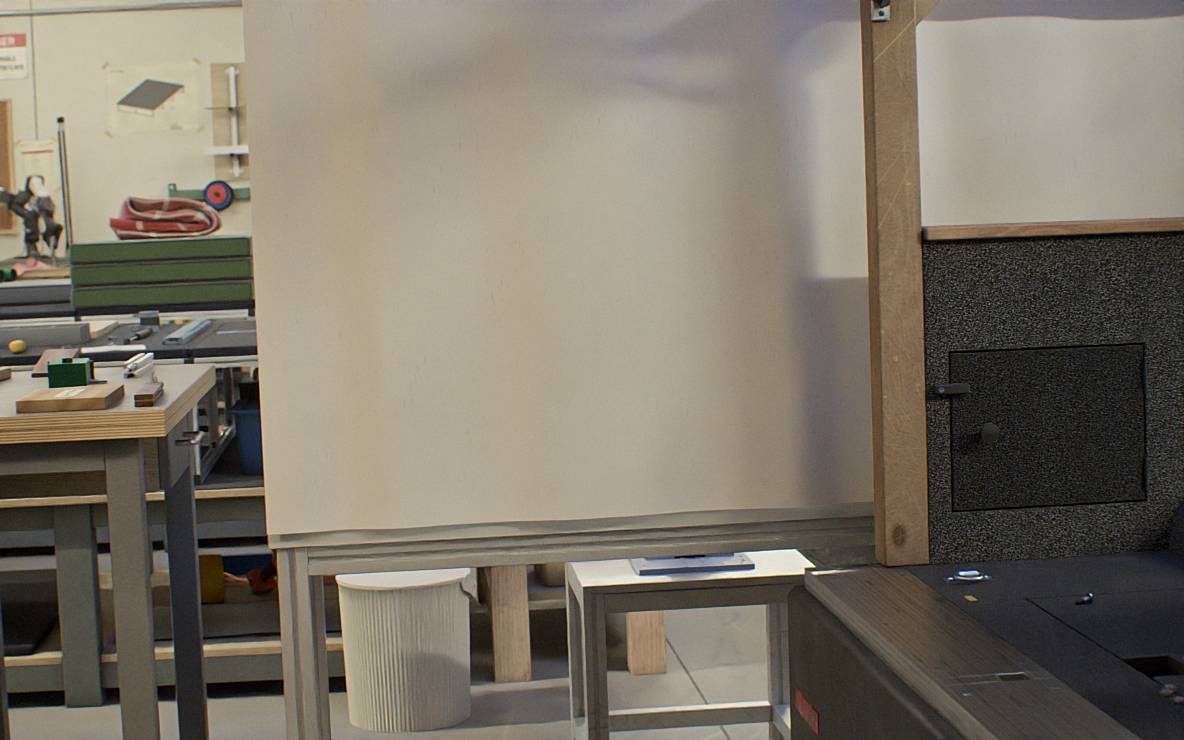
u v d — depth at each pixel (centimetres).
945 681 219.6
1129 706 205.6
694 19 294.0
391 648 466.5
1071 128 300.9
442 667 470.2
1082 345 286.3
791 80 294.8
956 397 285.1
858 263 299.0
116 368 377.5
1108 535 288.7
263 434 291.3
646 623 515.5
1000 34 298.1
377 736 465.9
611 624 578.3
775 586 386.0
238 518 502.2
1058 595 262.0
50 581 590.2
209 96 1166.4
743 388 298.4
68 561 498.0
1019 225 283.0
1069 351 286.1
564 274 293.4
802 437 298.6
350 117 289.4
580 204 293.0
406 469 293.4
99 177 1164.1
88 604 499.2
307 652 297.0
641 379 296.3
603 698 384.4
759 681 504.8
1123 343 286.8
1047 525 287.7
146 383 320.7
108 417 295.7
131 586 302.4
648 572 391.2
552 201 292.5
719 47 294.4
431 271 292.3
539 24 290.6
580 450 295.5
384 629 466.5
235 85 1165.4
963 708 208.0
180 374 358.3
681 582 384.1
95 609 499.6
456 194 292.2
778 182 295.5
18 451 299.3
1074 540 288.3
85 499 494.3
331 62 289.0
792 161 295.6
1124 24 300.8
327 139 290.0
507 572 511.3
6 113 1153.9
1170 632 237.9
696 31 294.2
